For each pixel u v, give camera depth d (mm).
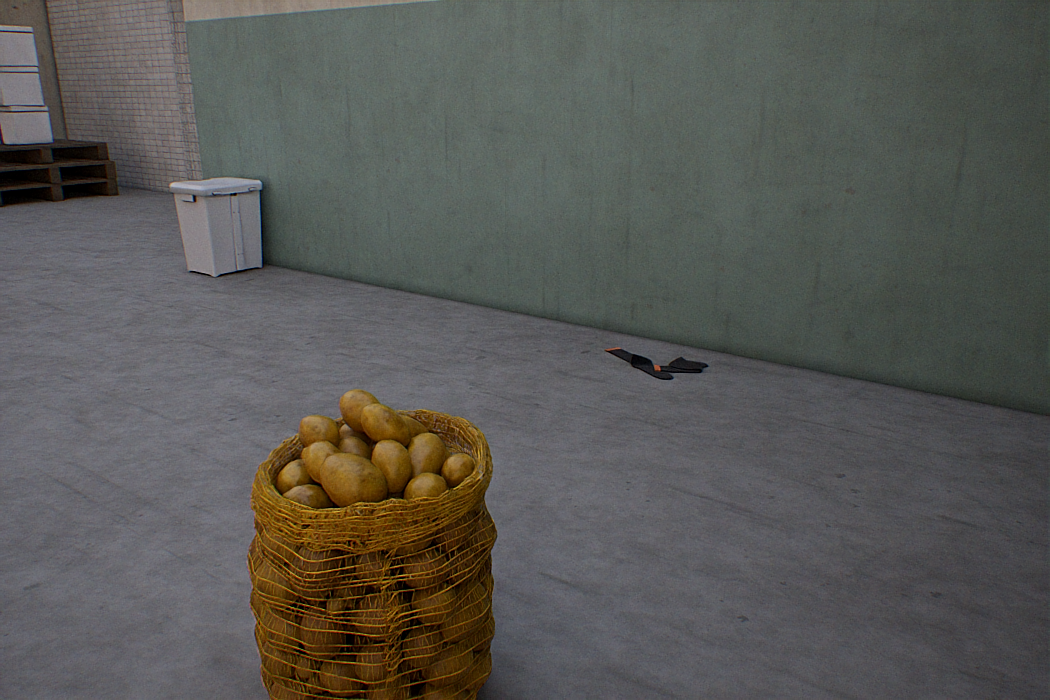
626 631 1399
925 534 1700
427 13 3291
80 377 2636
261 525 1103
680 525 1737
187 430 2225
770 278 2703
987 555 1624
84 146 6922
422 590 1052
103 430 2227
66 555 1631
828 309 2613
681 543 1669
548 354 2853
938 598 1488
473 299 3512
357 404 1151
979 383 2400
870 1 2331
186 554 1633
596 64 2895
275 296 3656
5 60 6531
